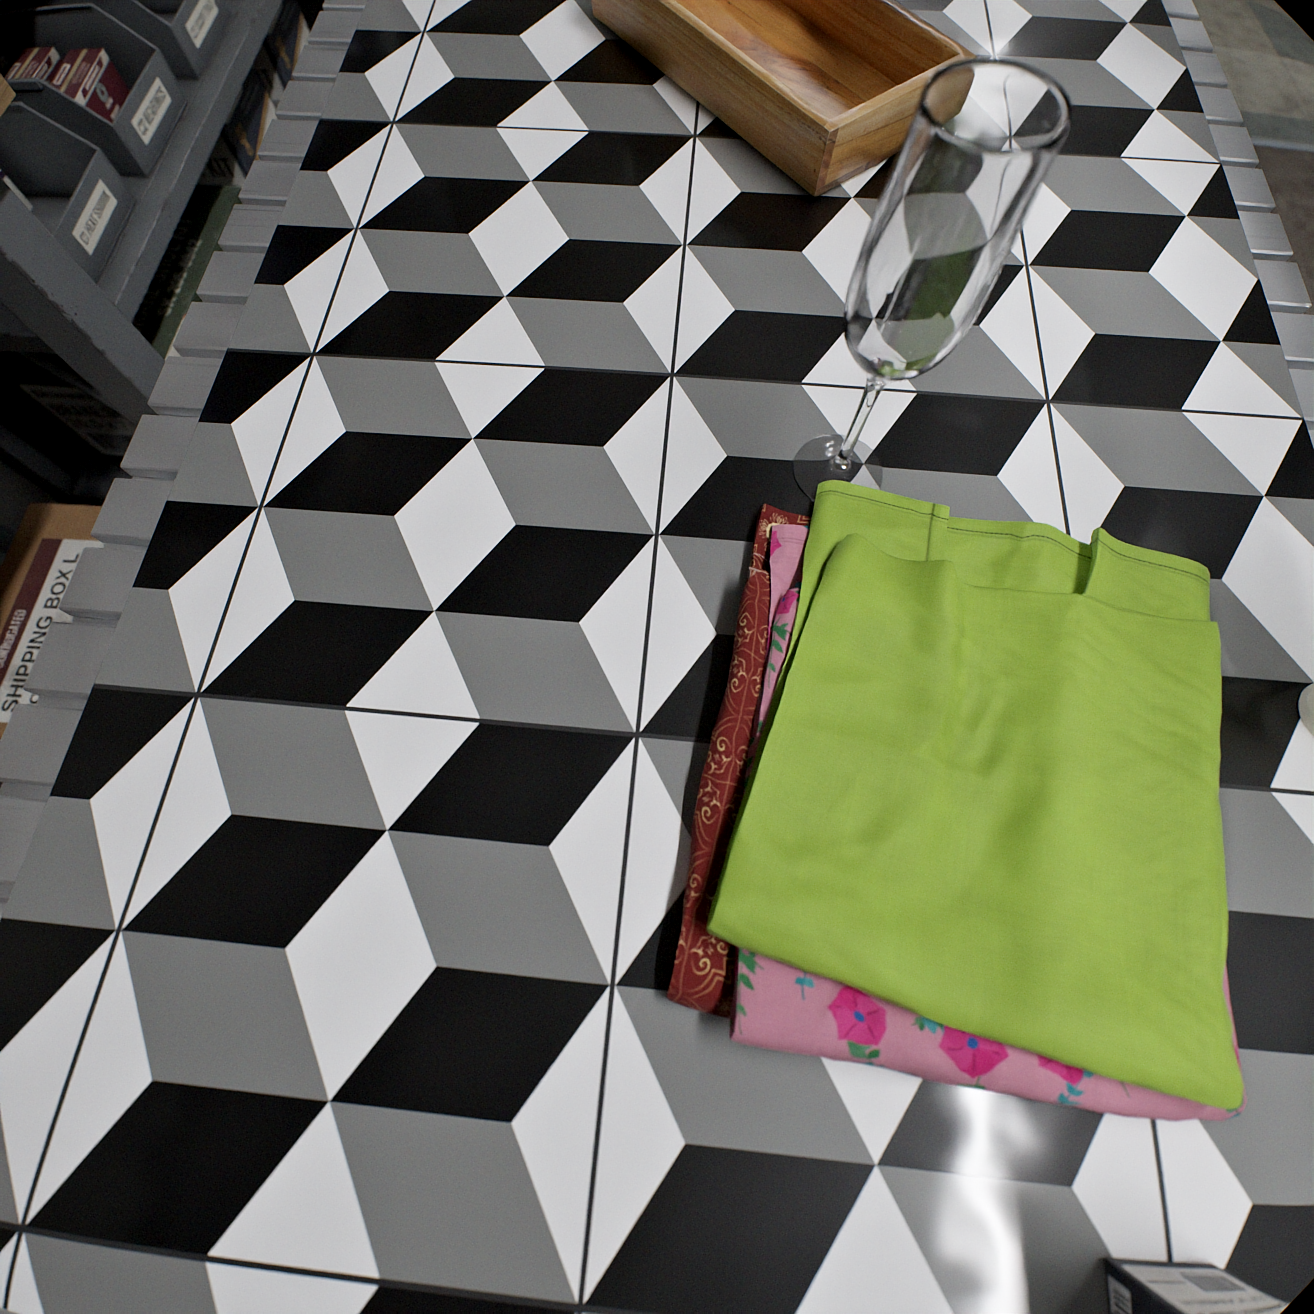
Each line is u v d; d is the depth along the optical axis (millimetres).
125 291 864
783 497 427
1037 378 457
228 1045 324
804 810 333
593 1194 301
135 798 367
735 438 443
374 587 409
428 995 330
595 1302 287
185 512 431
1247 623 391
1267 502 420
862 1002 304
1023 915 315
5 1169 308
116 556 421
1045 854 323
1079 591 387
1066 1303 284
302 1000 330
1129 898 316
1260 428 439
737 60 502
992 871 329
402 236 515
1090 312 477
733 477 432
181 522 428
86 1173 307
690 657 390
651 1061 319
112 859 356
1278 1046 316
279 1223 299
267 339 481
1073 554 395
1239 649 386
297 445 448
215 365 474
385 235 516
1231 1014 308
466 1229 297
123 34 910
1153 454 434
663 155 543
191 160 958
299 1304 289
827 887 316
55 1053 324
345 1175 305
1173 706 347
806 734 345
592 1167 304
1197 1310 245
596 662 390
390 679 388
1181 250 497
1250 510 418
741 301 485
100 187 858
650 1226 296
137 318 1056
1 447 1077
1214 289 483
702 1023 324
